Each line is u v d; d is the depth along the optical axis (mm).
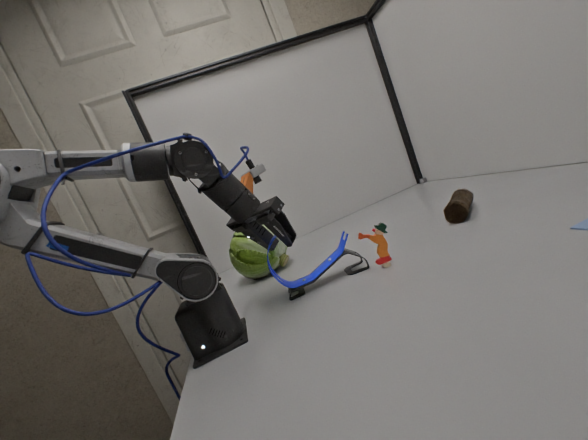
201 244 942
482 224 504
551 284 293
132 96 863
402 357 278
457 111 836
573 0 519
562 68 573
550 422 178
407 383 247
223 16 1025
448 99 848
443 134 918
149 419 1066
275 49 936
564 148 626
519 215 480
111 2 946
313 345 355
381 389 252
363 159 1055
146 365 1044
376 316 361
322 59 993
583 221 379
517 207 515
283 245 707
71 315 982
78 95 952
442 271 404
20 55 909
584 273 290
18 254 934
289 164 994
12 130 905
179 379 1096
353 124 1036
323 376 296
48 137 937
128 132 987
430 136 973
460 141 869
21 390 966
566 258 324
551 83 600
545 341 233
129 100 854
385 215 834
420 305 347
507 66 664
